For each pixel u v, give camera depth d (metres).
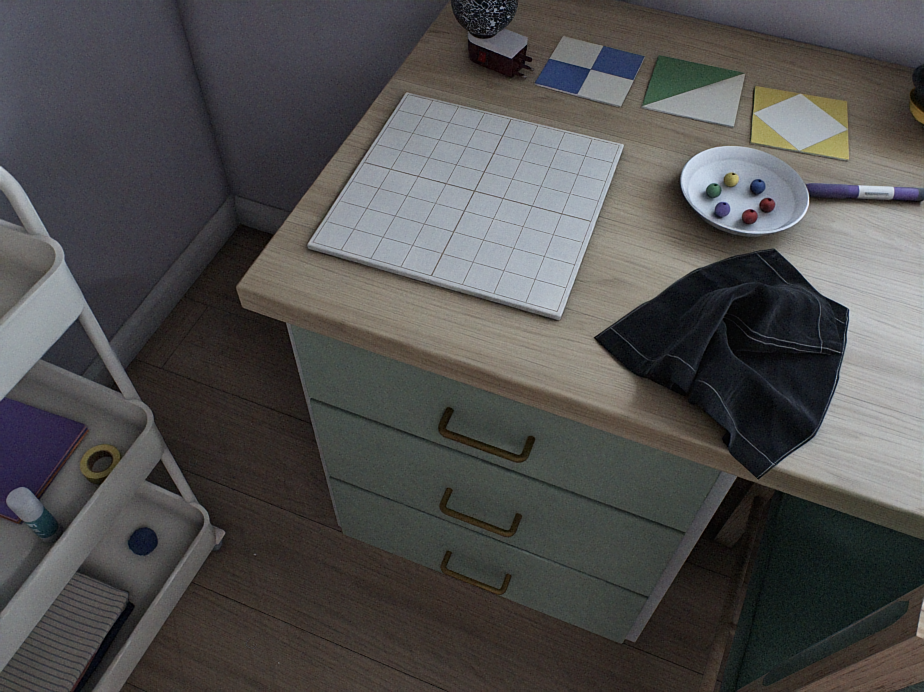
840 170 0.962
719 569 1.448
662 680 1.334
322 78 1.502
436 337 0.805
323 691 1.314
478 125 0.987
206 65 1.590
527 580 1.203
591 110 1.020
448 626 1.380
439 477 1.050
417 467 1.052
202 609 1.389
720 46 1.107
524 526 1.066
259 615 1.385
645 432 0.759
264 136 1.683
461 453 0.984
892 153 0.982
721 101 1.031
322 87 1.519
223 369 1.684
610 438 0.830
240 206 1.880
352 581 1.423
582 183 0.929
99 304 1.557
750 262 0.868
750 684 0.823
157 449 1.058
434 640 1.366
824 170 0.961
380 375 0.909
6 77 1.198
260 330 1.745
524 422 0.869
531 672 1.338
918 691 0.556
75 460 1.069
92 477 1.038
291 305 0.827
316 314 0.821
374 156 0.950
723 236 0.894
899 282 0.859
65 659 1.179
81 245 1.459
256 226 1.915
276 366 1.690
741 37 1.121
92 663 1.197
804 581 0.937
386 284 0.844
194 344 1.720
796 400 0.762
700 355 0.751
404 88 1.040
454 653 1.354
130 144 1.499
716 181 0.939
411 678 1.329
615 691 1.323
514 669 1.340
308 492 1.522
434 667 1.340
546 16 1.143
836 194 0.923
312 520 1.491
